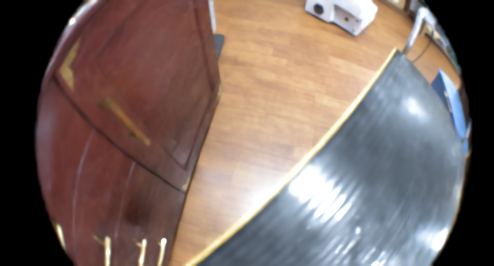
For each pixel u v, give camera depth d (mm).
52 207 137
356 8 1037
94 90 247
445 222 227
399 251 229
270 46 1226
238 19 1341
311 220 260
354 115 320
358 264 230
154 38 373
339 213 263
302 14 1390
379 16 1534
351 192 273
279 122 1028
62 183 185
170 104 543
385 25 1469
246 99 1075
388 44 1335
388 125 316
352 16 1169
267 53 1201
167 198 639
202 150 971
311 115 1045
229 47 1221
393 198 267
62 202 178
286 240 251
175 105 575
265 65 1163
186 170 776
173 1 376
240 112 1046
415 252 220
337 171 286
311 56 1203
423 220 245
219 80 917
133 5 254
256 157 961
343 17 1238
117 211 364
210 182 916
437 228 229
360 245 243
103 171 310
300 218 261
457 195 247
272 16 1361
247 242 249
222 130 1009
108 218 327
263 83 1114
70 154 210
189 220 849
